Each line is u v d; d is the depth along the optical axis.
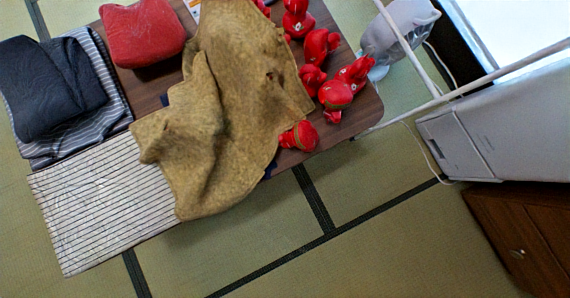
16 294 0.705
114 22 0.352
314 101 0.408
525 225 0.527
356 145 0.748
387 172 0.734
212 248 0.713
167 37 0.354
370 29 0.571
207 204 0.378
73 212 0.380
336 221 0.717
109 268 0.711
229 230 0.719
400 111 0.760
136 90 0.417
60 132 0.394
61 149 0.392
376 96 0.407
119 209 0.380
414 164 0.736
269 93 0.332
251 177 0.378
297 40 0.425
